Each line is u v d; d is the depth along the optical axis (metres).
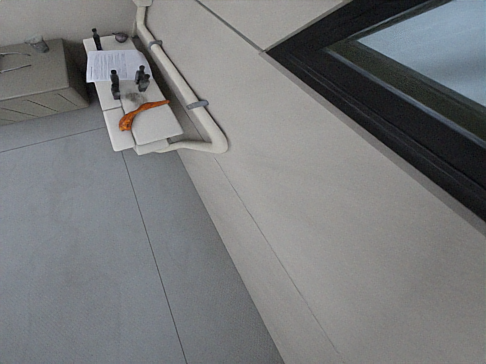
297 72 0.241
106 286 0.608
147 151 0.585
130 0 0.706
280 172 0.307
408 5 0.145
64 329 0.550
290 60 0.245
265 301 0.508
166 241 0.686
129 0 0.705
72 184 0.810
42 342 0.534
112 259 0.652
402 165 0.169
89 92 1.159
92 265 0.641
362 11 0.168
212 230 0.709
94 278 0.620
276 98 0.269
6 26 0.677
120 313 0.571
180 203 0.767
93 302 0.585
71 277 0.621
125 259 0.652
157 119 0.515
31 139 0.947
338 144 0.210
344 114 0.206
